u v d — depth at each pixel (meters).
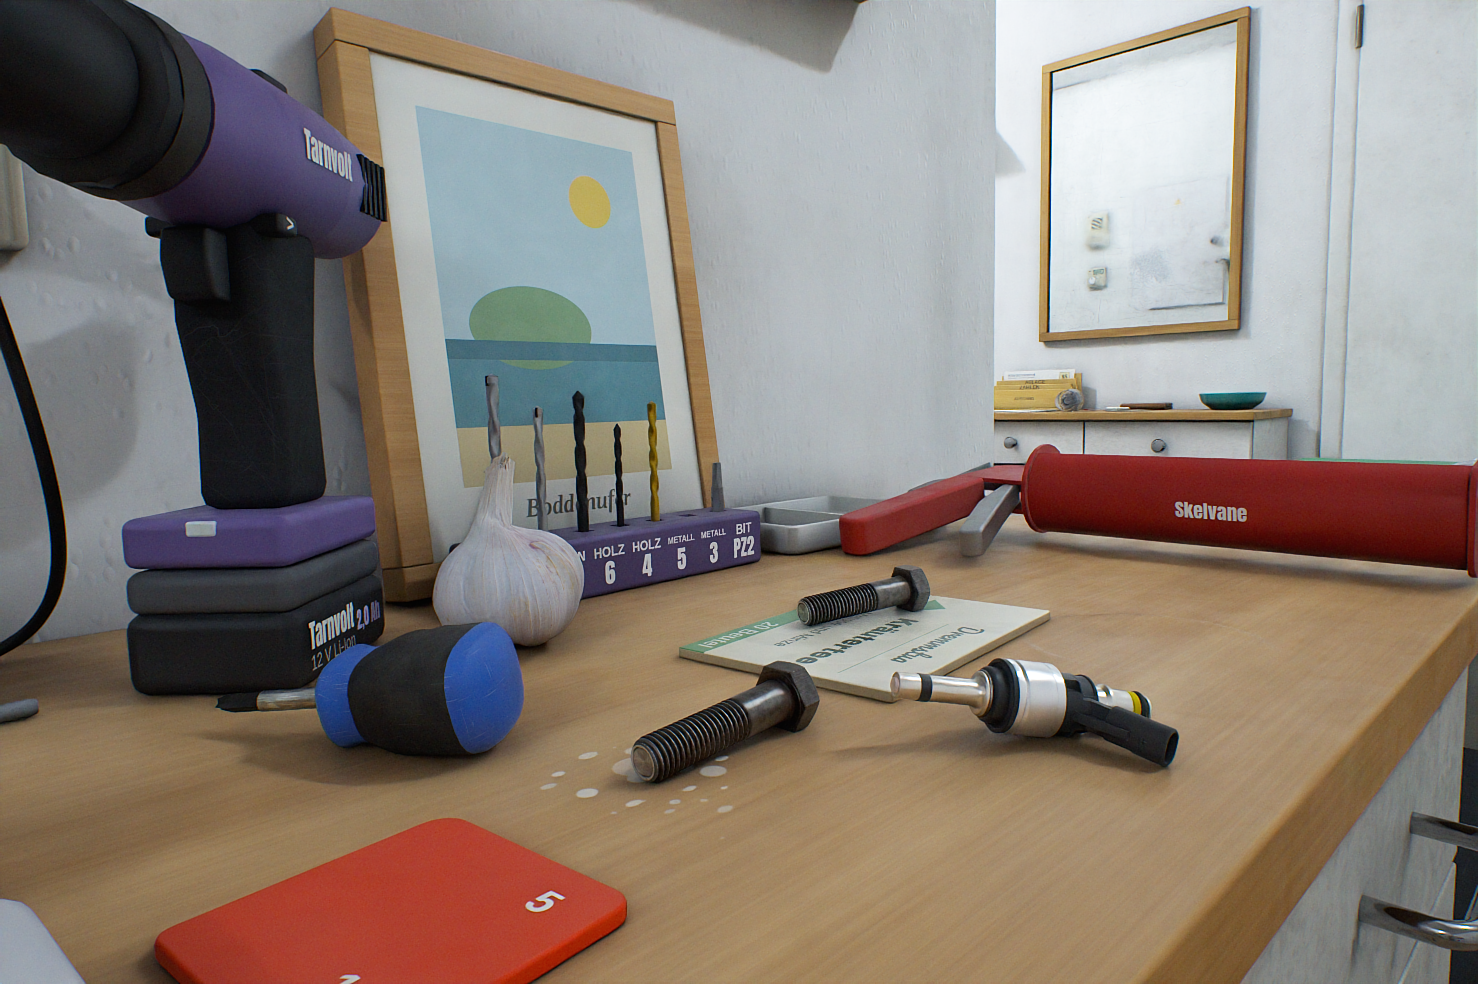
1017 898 0.173
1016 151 2.728
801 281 0.704
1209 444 2.141
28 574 0.381
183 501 0.419
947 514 0.581
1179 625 0.369
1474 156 1.965
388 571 0.439
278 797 0.225
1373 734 0.265
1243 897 0.185
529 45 0.529
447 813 0.214
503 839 0.192
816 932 0.163
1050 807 0.210
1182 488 0.510
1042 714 0.243
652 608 0.420
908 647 0.331
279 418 0.322
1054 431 2.407
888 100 0.767
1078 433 2.362
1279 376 2.291
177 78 0.251
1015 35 2.698
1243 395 2.195
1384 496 0.444
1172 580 0.456
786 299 0.694
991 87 0.878
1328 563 0.491
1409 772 0.406
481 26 0.508
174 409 0.414
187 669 0.302
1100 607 0.403
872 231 0.762
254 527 0.299
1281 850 0.203
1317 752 0.238
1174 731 0.229
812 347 0.718
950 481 0.600
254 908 0.167
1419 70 2.018
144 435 0.407
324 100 0.443
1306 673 0.304
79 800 0.226
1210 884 0.176
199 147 0.264
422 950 0.153
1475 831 0.398
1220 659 0.322
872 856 0.190
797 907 0.171
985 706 0.244
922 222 0.811
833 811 0.211
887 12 0.759
